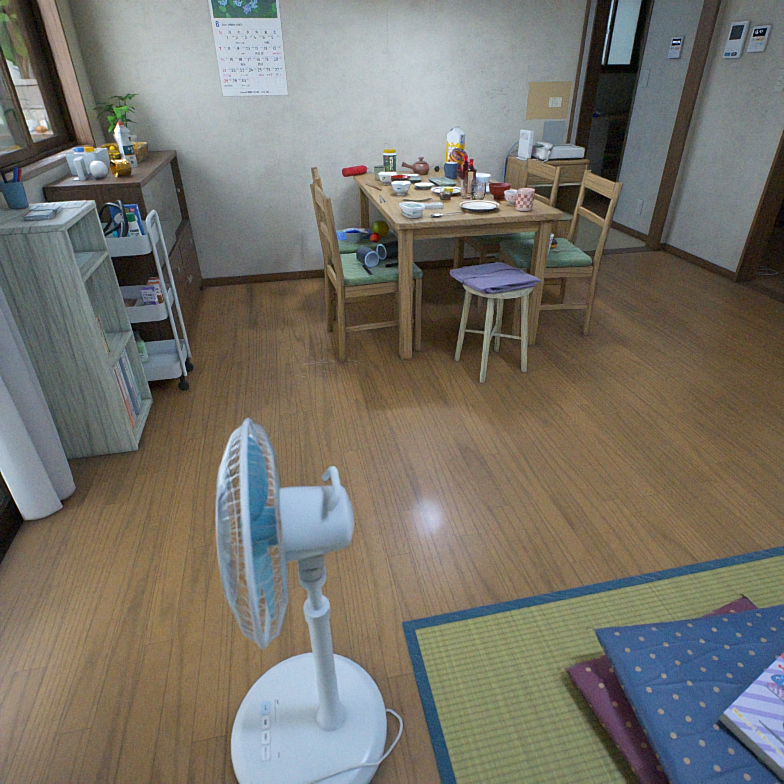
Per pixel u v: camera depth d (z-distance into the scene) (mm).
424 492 1840
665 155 4098
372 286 2515
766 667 1134
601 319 3086
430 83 3279
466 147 3521
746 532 1663
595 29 4778
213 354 2759
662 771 1044
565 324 3031
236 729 1147
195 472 1946
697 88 3628
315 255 3682
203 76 3018
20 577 1546
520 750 1134
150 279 2313
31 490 1668
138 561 1593
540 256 2548
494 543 1638
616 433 2123
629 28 5730
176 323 2603
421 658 1315
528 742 1147
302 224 3556
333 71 3139
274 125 3220
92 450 2022
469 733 1165
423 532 1680
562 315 3142
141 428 2143
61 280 1687
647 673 1132
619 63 5893
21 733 1178
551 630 1377
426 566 1565
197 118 3117
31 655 1337
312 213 3533
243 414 2272
